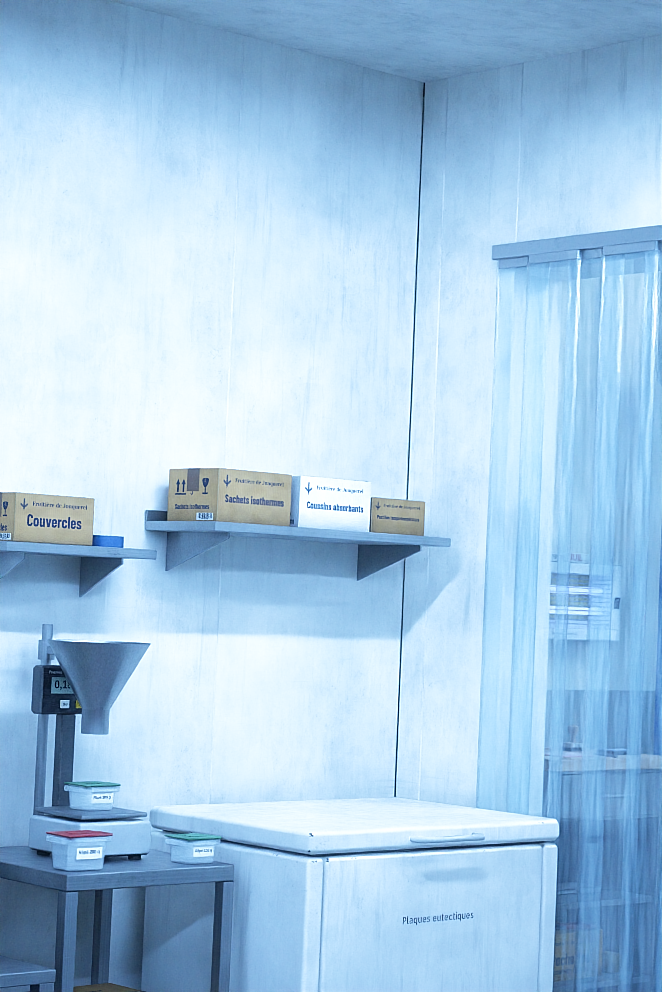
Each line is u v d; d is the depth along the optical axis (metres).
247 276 6.240
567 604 7.090
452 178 6.592
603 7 5.790
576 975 6.699
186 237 6.096
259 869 5.530
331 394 6.449
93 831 5.294
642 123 6.065
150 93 6.017
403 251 6.644
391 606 6.604
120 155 5.949
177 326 6.074
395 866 5.593
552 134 6.307
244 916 5.560
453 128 6.601
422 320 6.648
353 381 6.507
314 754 6.398
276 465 6.308
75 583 5.844
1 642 5.690
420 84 6.695
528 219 6.355
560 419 7.102
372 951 5.539
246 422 6.235
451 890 5.724
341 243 6.478
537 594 6.438
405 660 6.612
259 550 6.265
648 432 7.390
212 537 5.898
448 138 6.614
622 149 6.112
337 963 5.460
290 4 5.890
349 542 6.337
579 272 6.333
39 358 5.772
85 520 5.622
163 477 6.039
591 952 6.748
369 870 5.533
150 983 5.819
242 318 6.227
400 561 6.630
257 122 6.268
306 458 6.384
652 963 6.829
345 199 6.489
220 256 6.176
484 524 6.408
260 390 6.270
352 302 6.506
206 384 6.140
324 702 6.425
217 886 5.465
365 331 6.540
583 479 7.174
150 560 6.009
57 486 5.808
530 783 6.414
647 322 7.389
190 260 6.105
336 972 5.458
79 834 5.217
